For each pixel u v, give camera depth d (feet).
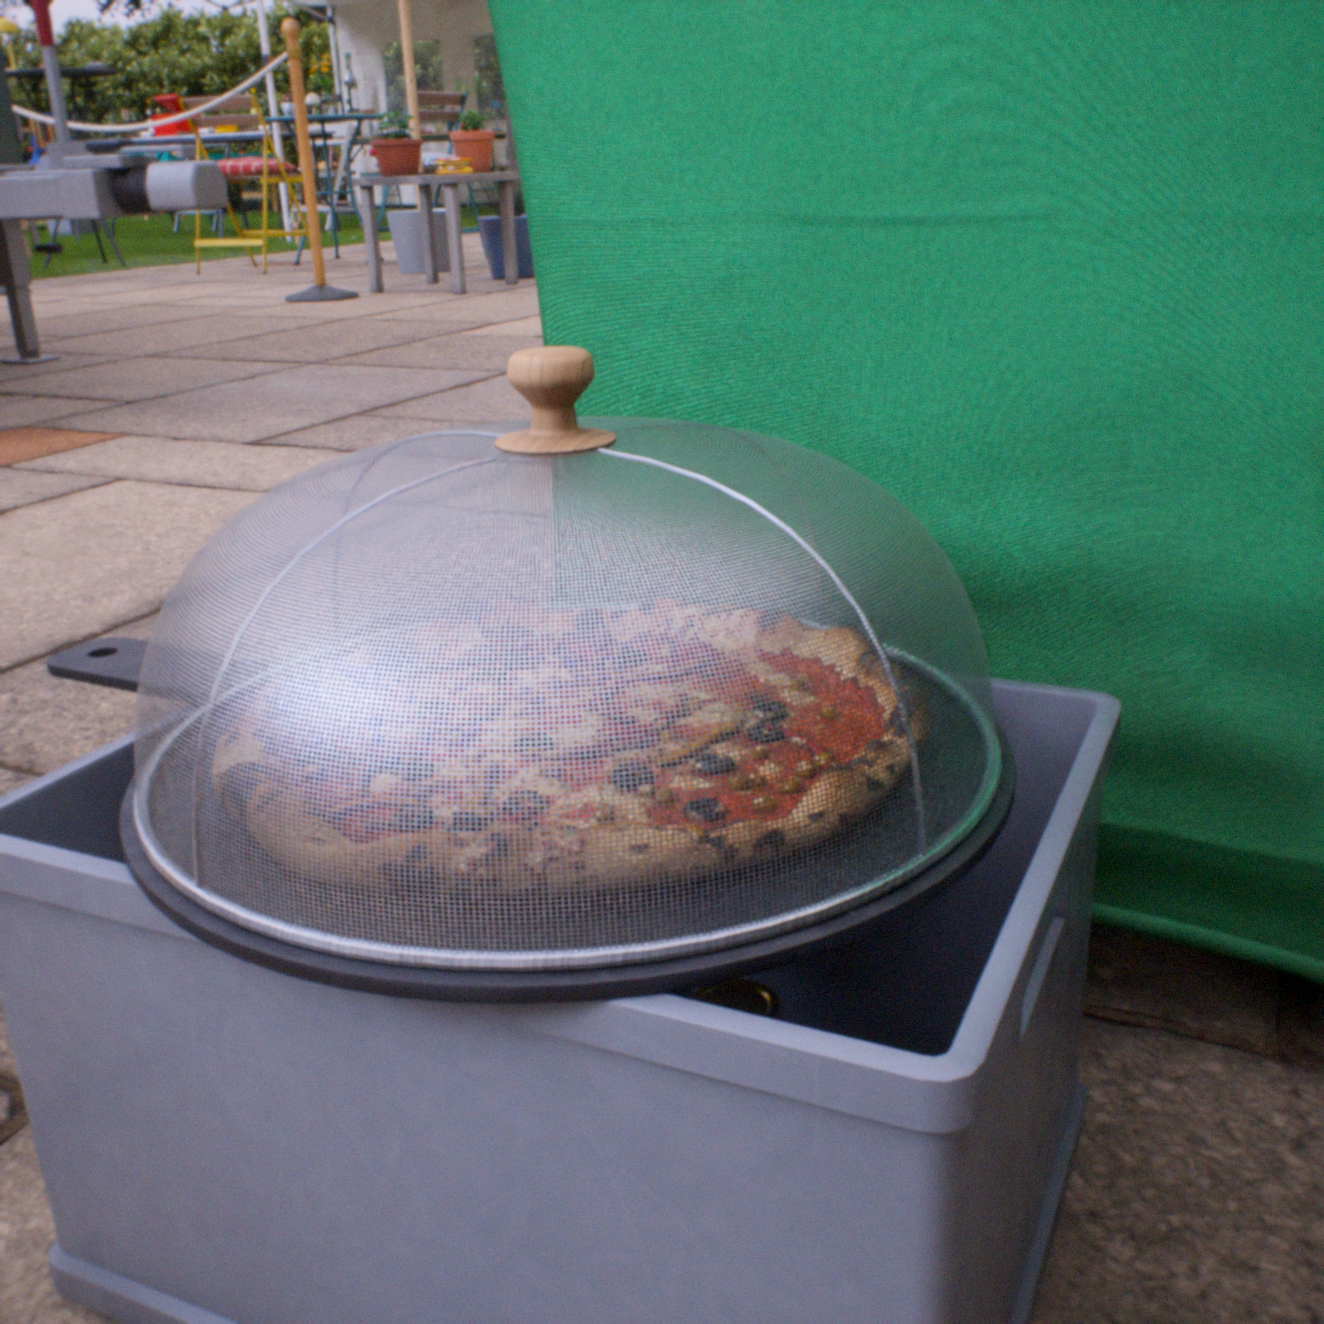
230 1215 1.735
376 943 1.349
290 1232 1.693
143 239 32.650
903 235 2.176
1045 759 2.060
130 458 7.872
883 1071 1.209
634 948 1.328
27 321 12.044
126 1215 1.838
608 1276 1.473
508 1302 1.559
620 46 2.281
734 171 2.264
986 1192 1.442
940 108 2.076
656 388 2.502
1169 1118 2.263
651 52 2.255
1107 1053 2.429
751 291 2.337
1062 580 2.274
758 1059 1.265
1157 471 2.141
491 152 17.567
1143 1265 1.970
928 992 2.284
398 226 20.439
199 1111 1.690
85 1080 1.773
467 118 17.461
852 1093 1.232
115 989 1.680
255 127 33.885
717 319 2.388
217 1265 1.785
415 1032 1.475
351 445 8.016
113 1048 1.723
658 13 2.219
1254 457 2.069
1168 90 1.936
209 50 78.324
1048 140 2.031
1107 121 1.986
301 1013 1.546
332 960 1.359
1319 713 2.181
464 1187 1.525
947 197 2.123
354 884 1.337
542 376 1.627
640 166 2.349
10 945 1.744
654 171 2.339
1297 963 2.335
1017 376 2.177
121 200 7.977
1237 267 1.983
